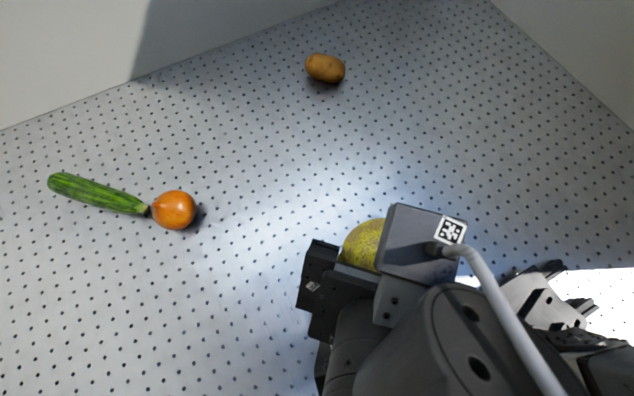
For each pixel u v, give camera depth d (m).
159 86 0.615
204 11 0.572
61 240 0.495
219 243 0.490
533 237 0.488
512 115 0.578
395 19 0.680
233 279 0.468
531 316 0.410
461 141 0.558
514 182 0.525
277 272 0.472
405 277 0.146
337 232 0.495
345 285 0.190
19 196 0.526
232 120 0.588
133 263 0.480
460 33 0.662
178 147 0.560
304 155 0.559
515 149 0.550
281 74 0.623
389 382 0.092
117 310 0.453
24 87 0.532
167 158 0.552
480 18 0.679
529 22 0.641
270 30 0.672
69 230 0.502
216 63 0.637
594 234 0.489
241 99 0.600
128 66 0.592
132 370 0.423
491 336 0.092
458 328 0.089
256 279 0.468
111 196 0.479
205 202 0.518
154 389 0.414
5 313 0.454
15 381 0.420
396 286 0.152
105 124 0.581
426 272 0.145
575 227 0.494
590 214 0.502
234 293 0.461
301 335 0.437
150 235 0.497
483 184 0.524
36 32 0.472
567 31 0.584
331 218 0.504
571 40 0.585
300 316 0.447
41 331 0.443
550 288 0.433
